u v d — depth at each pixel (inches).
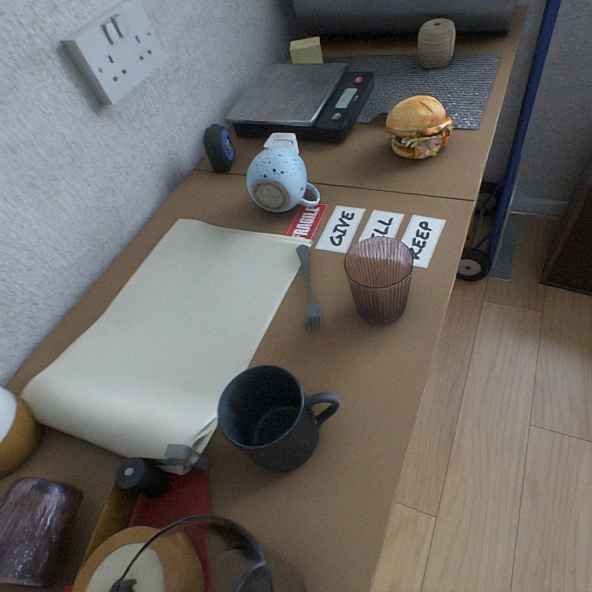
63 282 23.82
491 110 28.26
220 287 22.38
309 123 27.99
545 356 47.53
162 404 18.03
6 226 20.30
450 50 31.67
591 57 42.99
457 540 38.25
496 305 52.70
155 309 22.04
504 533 37.97
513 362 47.73
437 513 39.86
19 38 19.00
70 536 15.85
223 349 19.88
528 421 43.54
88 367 19.69
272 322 20.43
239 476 16.16
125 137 25.50
